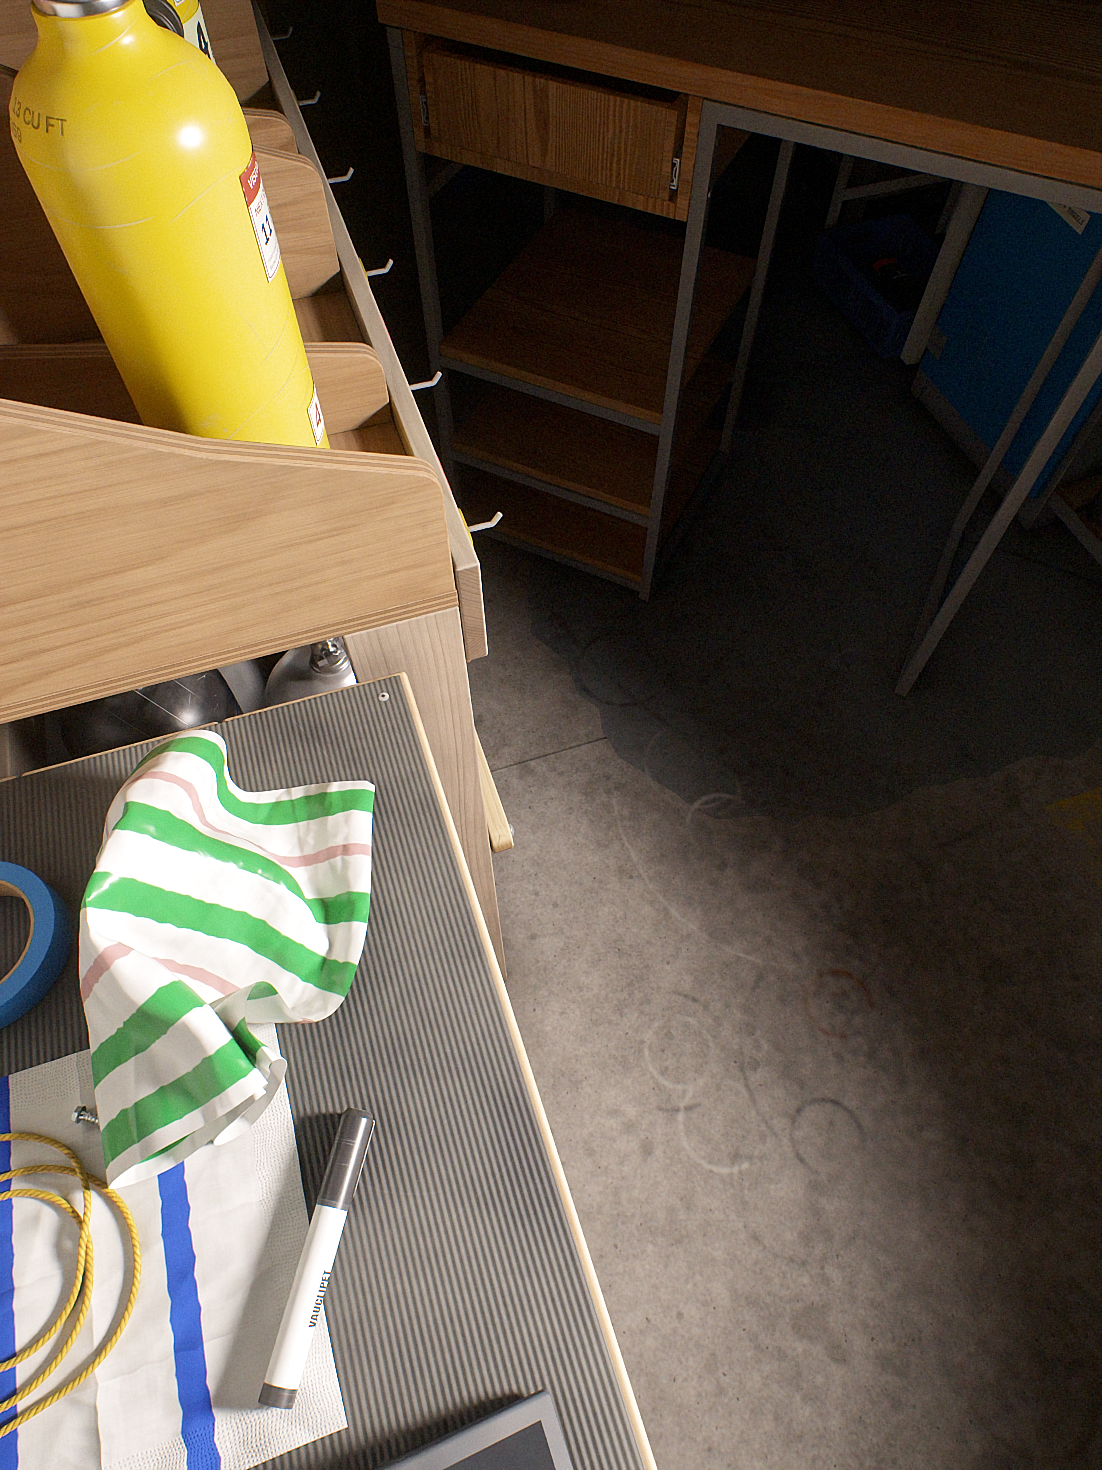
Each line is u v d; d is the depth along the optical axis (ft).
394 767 2.078
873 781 5.564
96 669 1.984
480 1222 1.598
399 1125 1.680
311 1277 1.502
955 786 5.560
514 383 5.278
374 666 2.296
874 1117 4.566
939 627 5.293
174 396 1.722
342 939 1.831
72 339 2.639
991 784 5.569
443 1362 1.491
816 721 5.790
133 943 1.634
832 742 5.709
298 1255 1.567
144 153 1.375
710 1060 4.707
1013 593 6.356
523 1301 1.536
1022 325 6.103
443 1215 1.603
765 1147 4.491
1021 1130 4.538
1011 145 3.326
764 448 7.118
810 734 5.739
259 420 1.811
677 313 4.459
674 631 6.164
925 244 7.973
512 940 5.036
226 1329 1.510
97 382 2.114
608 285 5.610
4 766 2.939
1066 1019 4.826
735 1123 4.548
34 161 1.398
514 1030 1.782
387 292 8.178
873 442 7.161
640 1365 4.024
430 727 2.612
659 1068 4.684
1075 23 3.773
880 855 5.317
